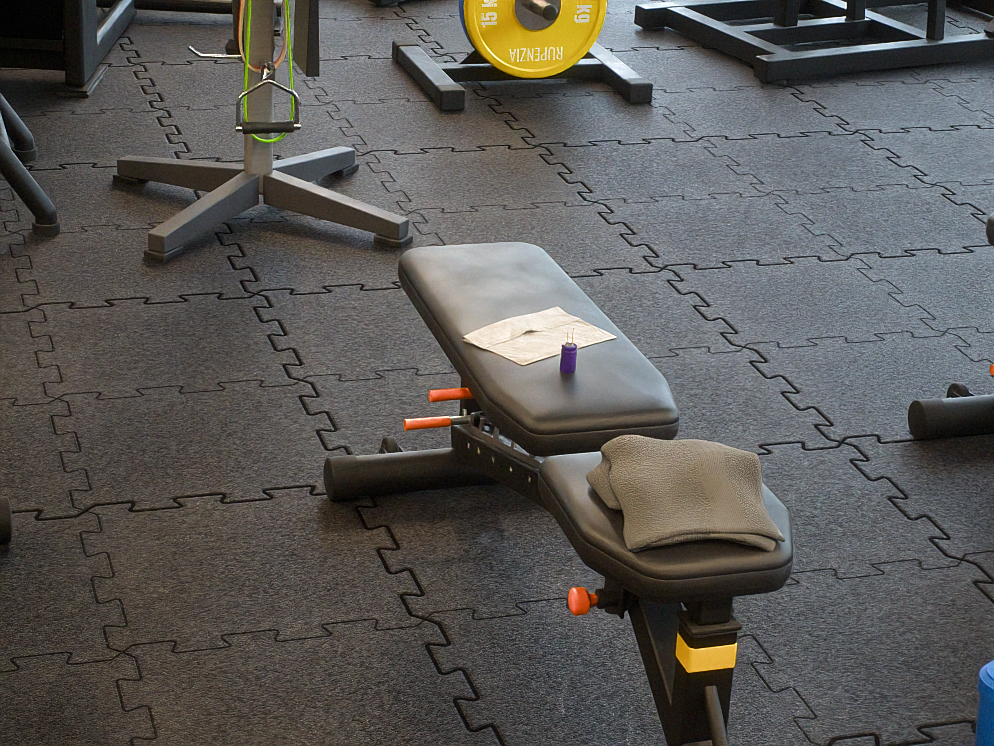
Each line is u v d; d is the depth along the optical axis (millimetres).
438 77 6311
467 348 3365
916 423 4184
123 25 6802
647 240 5222
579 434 3135
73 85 6163
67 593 3465
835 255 5188
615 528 2802
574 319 3470
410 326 4620
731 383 4415
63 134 5795
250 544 3653
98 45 6412
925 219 5482
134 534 3666
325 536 3694
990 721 3064
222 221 5106
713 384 4405
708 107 6367
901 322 4789
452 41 6953
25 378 4259
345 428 4113
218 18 7085
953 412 4173
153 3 6971
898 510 3901
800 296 4912
